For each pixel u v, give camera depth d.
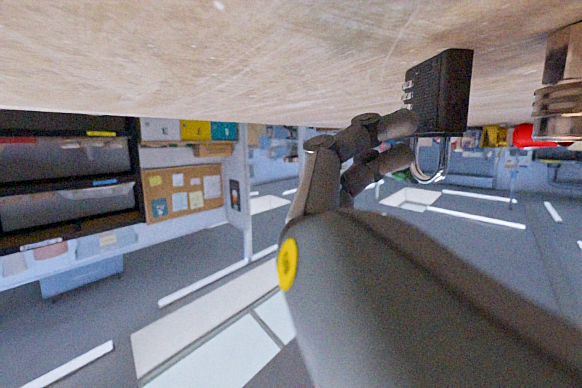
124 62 0.129
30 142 1.360
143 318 1.831
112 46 0.107
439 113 0.121
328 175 0.074
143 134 1.754
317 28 0.092
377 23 0.089
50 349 1.567
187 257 2.783
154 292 2.145
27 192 1.347
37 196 1.559
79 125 1.797
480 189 6.237
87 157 1.786
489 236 3.270
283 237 0.055
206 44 0.106
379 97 0.248
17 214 1.600
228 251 2.922
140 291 2.162
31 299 2.070
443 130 0.120
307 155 0.090
